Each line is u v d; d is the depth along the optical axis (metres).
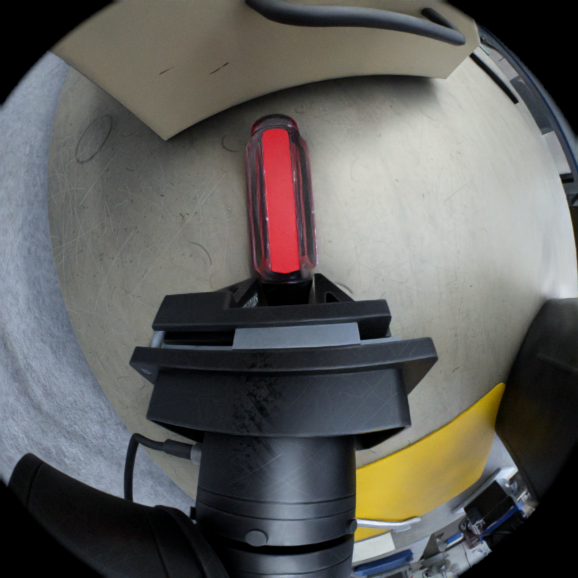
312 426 0.053
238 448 0.054
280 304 0.121
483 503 0.150
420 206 0.135
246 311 0.080
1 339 0.081
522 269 0.135
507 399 0.139
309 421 0.054
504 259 0.136
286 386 0.063
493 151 0.120
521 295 0.139
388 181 0.134
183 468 0.177
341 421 0.053
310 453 0.052
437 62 0.074
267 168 0.105
